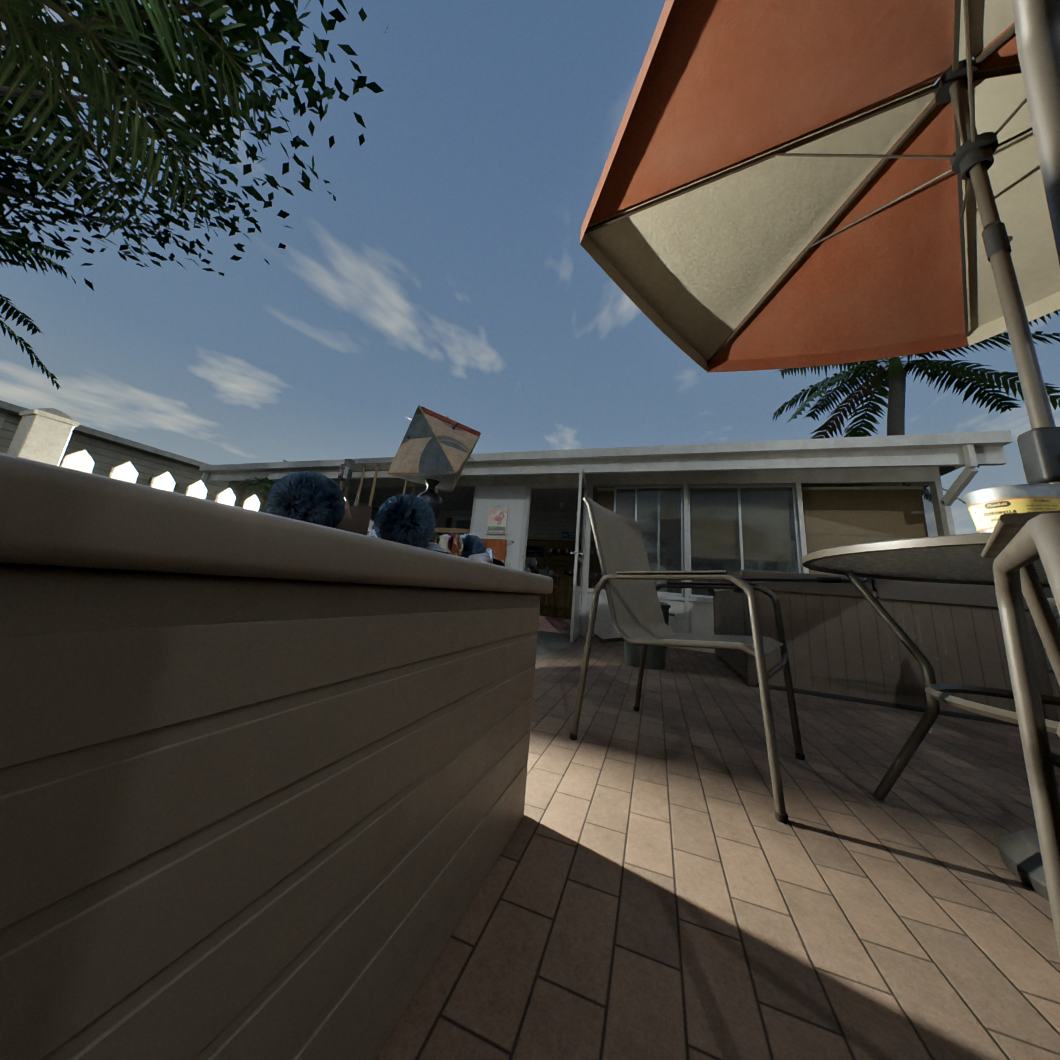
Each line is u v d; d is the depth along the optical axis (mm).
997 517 728
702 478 4856
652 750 1355
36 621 186
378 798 414
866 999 535
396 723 442
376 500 10905
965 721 2190
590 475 5369
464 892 611
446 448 728
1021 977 591
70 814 195
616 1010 492
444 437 738
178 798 239
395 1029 450
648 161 1416
